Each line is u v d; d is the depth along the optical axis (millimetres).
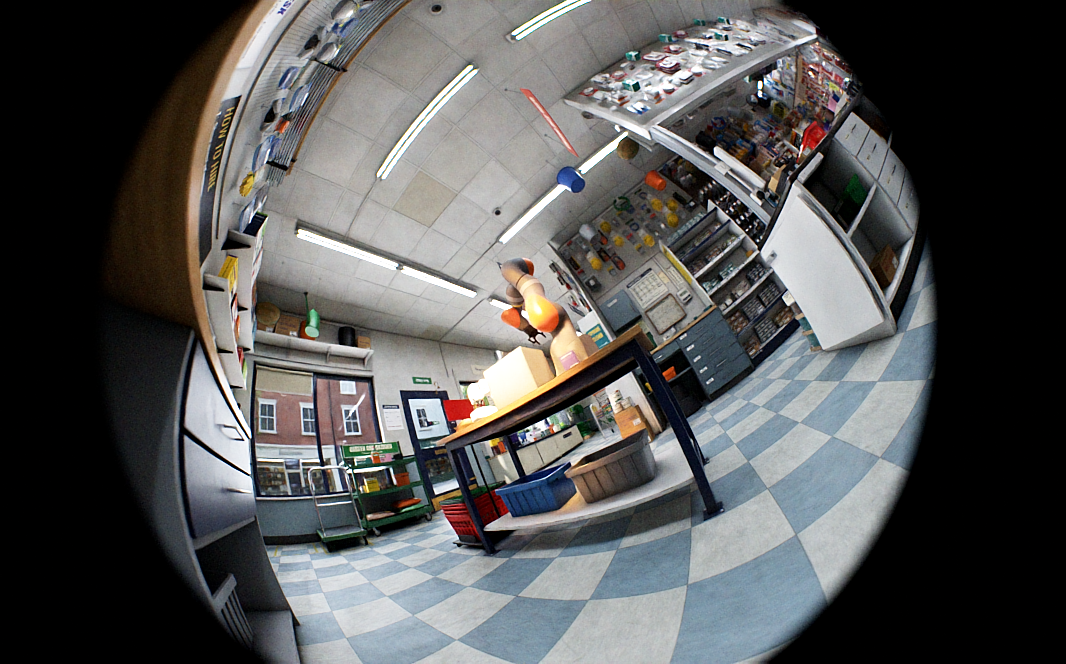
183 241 73
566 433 5379
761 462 495
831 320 441
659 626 150
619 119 1432
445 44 1072
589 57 1433
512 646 219
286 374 2275
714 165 945
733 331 2130
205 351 180
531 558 781
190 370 125
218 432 208
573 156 2607
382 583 628
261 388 1864
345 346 2994
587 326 3100
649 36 1106
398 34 825
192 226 81
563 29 1112
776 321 1751
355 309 3360
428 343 4856
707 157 959
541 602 416
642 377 2870
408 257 3046
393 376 3732
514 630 291
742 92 1597
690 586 225
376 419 3115
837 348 477
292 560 664
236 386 1405
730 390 1803
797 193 429
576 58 1440
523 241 3660
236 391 1507
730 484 541
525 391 1036
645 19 887
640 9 767
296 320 2509
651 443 2017
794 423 487
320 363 2763
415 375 4115
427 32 907
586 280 3506
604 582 423
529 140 2262
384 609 388
